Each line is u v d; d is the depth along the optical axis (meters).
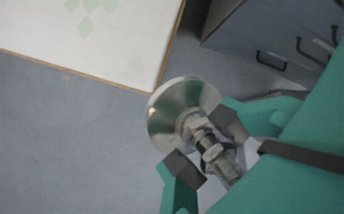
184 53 1.063
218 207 0.053
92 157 1.077
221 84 1.079
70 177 1.080
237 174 0.083
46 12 0.200
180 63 1.065
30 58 0.214
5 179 1.066
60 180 1.079
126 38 0.206
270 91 1.066
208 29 0.796
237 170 0.085
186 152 0.129
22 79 1.037
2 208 1.077
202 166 0.095
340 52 0.057
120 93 1.063
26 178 1.071
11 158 1.060
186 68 1.068
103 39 0.205
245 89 1.085
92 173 1.082
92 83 1.055
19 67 1.032
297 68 0.704
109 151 1.078
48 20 0.201
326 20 0.307
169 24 0.207
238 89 1.083
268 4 0.360
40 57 0.204
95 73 0.207
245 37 0.610
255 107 0.082
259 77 1.084
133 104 1.069
